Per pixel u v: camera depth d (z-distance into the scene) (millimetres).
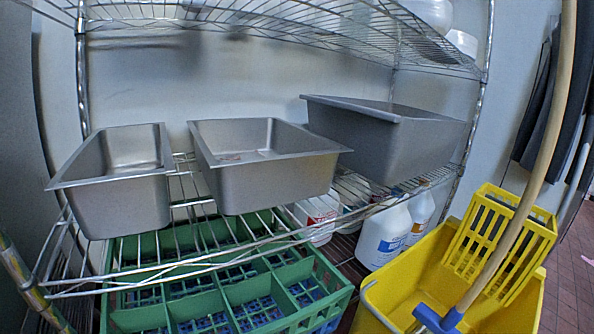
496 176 655
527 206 237
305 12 506
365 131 505
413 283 664
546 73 411
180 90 567
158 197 269
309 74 771
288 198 392
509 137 597
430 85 851
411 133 436
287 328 357
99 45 399
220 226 623
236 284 415
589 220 1255
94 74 419
